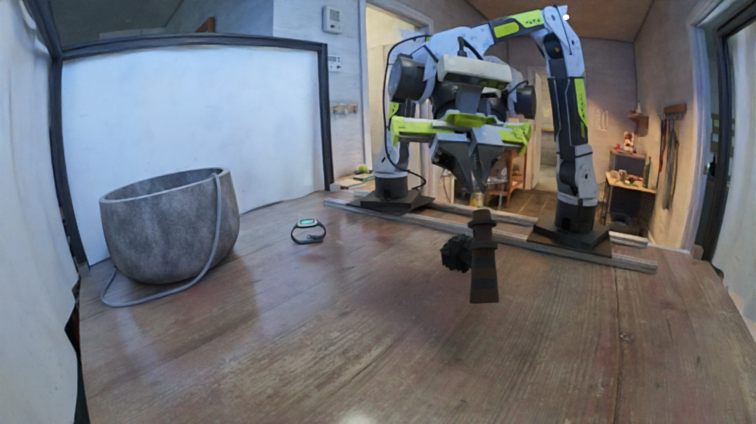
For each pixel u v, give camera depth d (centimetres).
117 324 33.3
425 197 89.5
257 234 72.0
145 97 58.0
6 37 9.7
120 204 37.2
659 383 19.6
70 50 34.4
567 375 25.9
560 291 42.2
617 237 55.9
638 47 261.4
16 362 9.1
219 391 26.0
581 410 20.9
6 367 7.4
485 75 31.6
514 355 30.8
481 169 34.4
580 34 328.8
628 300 36.1
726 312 23.7
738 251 27.3
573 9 246.5
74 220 44.5
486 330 35.9
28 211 23.3
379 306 42.9
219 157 80.2
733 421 9.0
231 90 78.6
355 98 178.2
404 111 74.9
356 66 173.5
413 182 279.5
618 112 341.6
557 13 39.4
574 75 44.2
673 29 122.3
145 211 38.9
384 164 81.7
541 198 421.5
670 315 29.4
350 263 56.4
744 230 25.9
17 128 19.2
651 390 19.3
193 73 68.5
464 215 80.6
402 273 52.1
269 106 92.5
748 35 16.9
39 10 15.0
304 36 139.0
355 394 27.3
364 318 40.2
